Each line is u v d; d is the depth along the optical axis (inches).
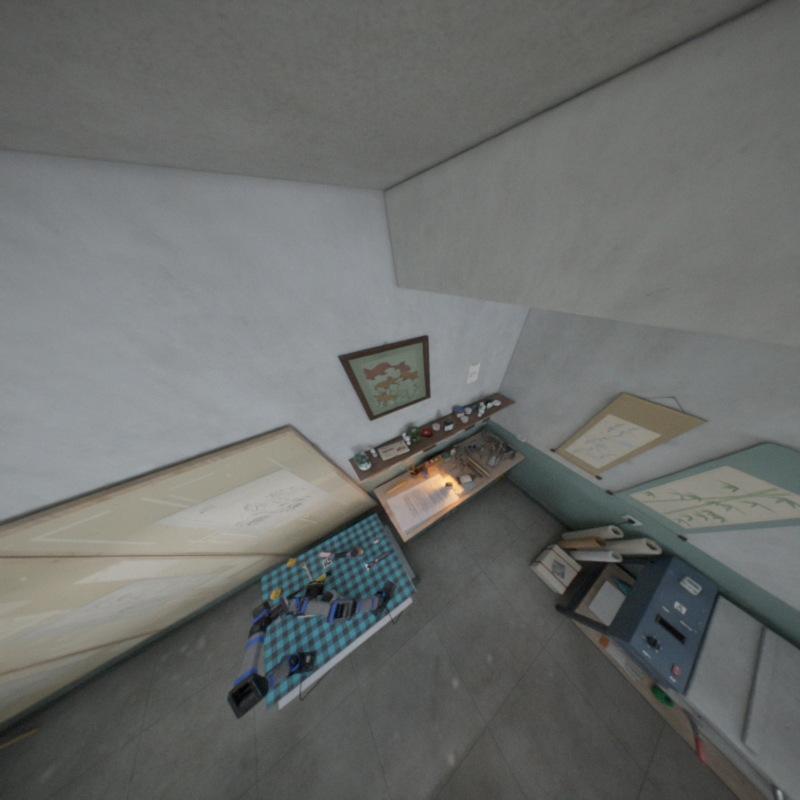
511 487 96.34
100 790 43.47
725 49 5.96
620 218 9.15
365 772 44.09
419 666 55.23
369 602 43.52
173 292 16.85
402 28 5.69
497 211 12.81
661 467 42.21
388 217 20.78
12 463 18.63
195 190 14.27
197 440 26.21
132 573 33.28
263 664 56.37
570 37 6.11
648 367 35.30
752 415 29.18
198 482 28.23
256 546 49.08
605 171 8.78
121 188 12.87
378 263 23.49
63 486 21.89
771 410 27.67
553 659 55.44
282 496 40.79
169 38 5.70
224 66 6.58
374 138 10.89
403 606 48.21
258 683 32.05
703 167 7.12
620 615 44.82
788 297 7.17
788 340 7.60
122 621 40.76
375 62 6.65
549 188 10.42
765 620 42.29
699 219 7.69
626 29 5.95
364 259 22.48
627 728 47.15
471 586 68.16
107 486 24.22
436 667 55.00
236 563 49.51
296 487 41.26
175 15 5.18
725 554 41.57
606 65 7.10
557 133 9.25
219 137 10.26
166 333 18.24
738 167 6.68
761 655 37.11
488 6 5.26
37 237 12.52
